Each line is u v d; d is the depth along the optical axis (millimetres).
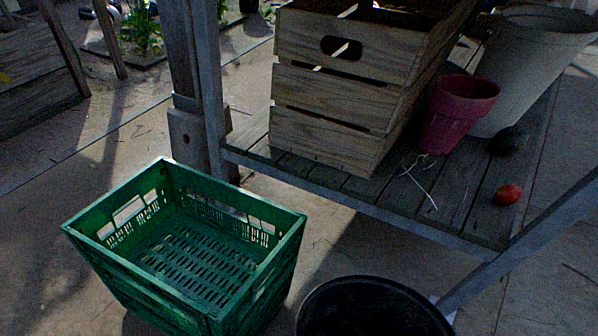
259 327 674
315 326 597
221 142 722
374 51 467
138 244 668
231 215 617
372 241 880
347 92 531
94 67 1570
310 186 673
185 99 775
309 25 489
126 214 956
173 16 632
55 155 1137
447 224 559
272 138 690
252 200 543
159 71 1534
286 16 498
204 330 473
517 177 632
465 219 578
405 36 434
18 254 868
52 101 1264
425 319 471
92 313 758
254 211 563
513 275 807
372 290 508
